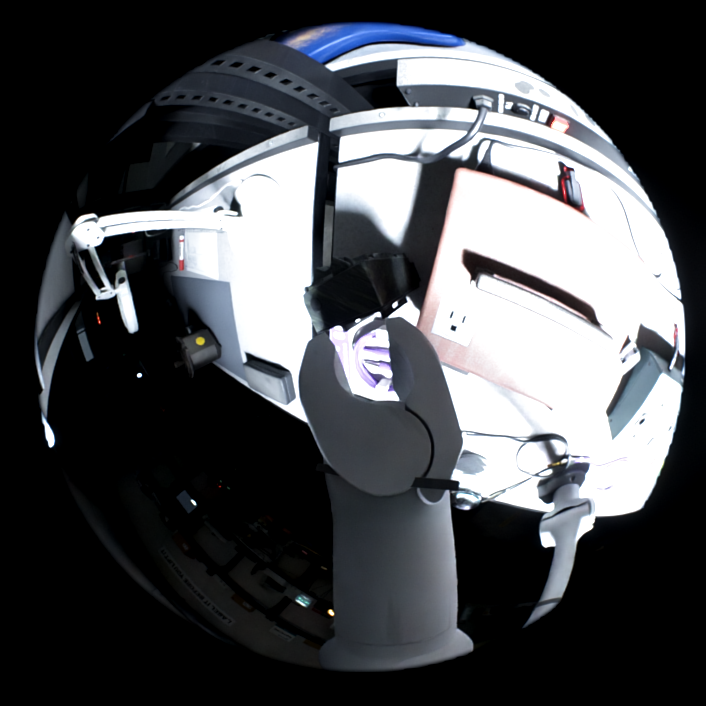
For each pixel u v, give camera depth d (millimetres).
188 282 669
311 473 2521
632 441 143
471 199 148
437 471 79
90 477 1113
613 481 206
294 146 284
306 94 152
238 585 1278
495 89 67
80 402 2107
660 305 101
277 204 339
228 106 139
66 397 1394
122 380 3252
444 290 193
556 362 160
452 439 87
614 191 98
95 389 3368
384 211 286
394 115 188
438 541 70
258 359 590
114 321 4054
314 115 235
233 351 650
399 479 80
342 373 153
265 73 91
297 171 316
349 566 67
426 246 280
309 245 368
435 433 91
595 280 115
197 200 483
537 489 316
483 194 141
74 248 87
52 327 86
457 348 208
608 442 212
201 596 965
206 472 2563
